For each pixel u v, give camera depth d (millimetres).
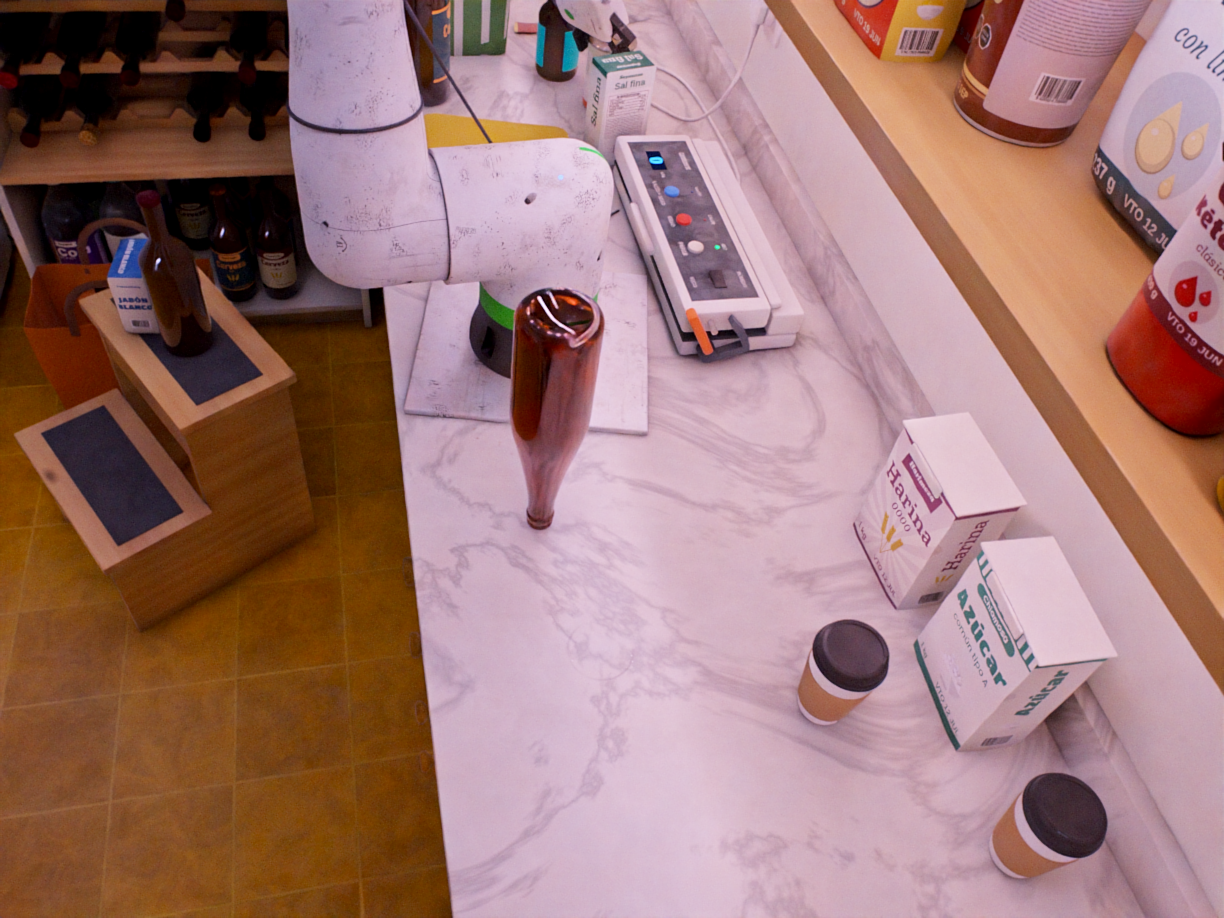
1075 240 539
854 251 1215
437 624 893
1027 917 782
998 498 855
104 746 1662
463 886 748
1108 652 754
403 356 1111
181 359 1625
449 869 755
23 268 2401
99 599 1842
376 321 2426
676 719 860
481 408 1062
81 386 2024
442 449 1029
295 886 1555
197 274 1547
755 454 1077
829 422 1123
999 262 517
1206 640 388
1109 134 548
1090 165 596
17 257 2425
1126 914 792
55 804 1590
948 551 894
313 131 834
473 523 972
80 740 1664
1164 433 444
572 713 852
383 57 809
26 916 1477
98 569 1883
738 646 916
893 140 586
